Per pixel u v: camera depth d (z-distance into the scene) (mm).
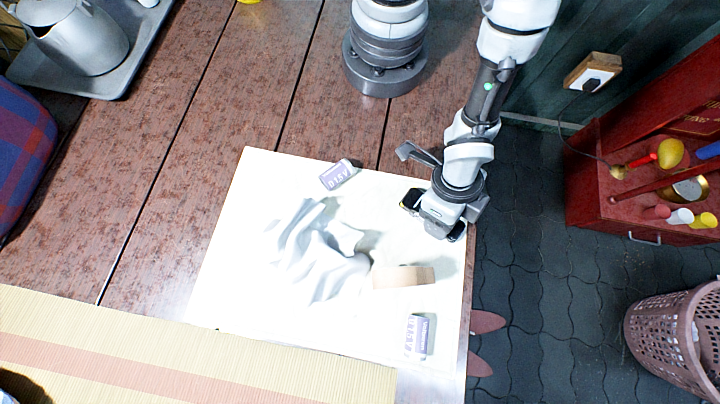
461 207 371
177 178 515
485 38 217
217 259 472
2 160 433
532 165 1230
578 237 1137
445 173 360
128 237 484
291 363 426
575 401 961
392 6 426
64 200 498
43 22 482
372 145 546
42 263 464
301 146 542
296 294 459
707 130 1007
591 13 810
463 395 421
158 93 570
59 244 474
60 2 490
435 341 442
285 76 590
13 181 453
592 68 892
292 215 417
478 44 232
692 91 764
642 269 1104
